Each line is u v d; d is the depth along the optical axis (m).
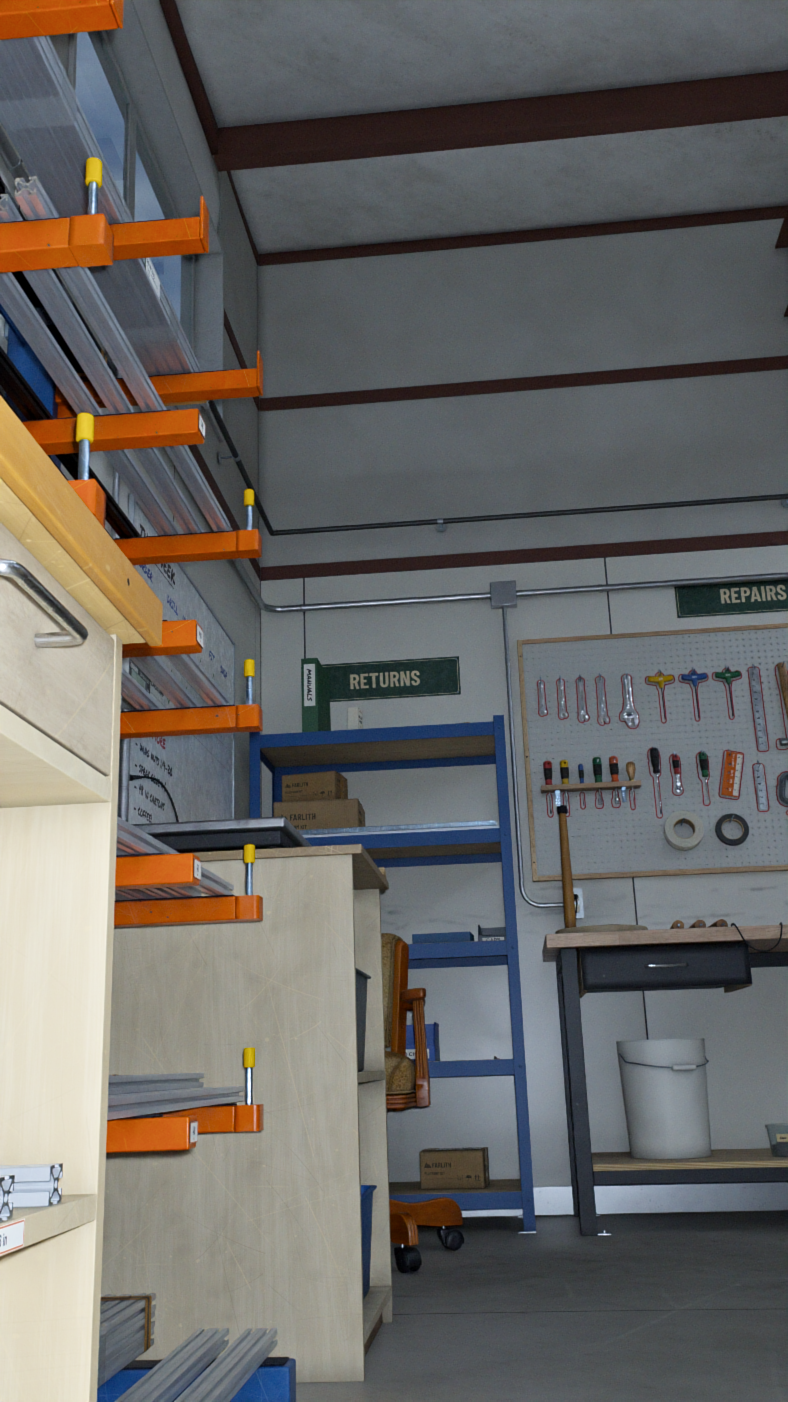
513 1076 4.489
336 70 4.535
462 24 4.342
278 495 5.231
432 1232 4.000
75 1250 0.912
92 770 0.963
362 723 4.604
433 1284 3.058
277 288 5.513
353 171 5.031
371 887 2.858
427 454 5.219
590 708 4.816
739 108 4.554
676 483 5.078
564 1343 2.380
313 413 5.323
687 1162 3.841
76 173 1.897
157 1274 2.223
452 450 5.214
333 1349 2.163
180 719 2.234
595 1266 3.244
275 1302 2.192
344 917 2.367
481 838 4.275
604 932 4.009
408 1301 2.851
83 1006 0.961
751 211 5.389
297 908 2.380
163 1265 2.226
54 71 1.728
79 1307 0.901
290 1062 2.302
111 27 1.584
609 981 4.009
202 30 4.341
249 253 5.370
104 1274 2.231
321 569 5.112
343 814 4.527
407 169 5.022
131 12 3.662
